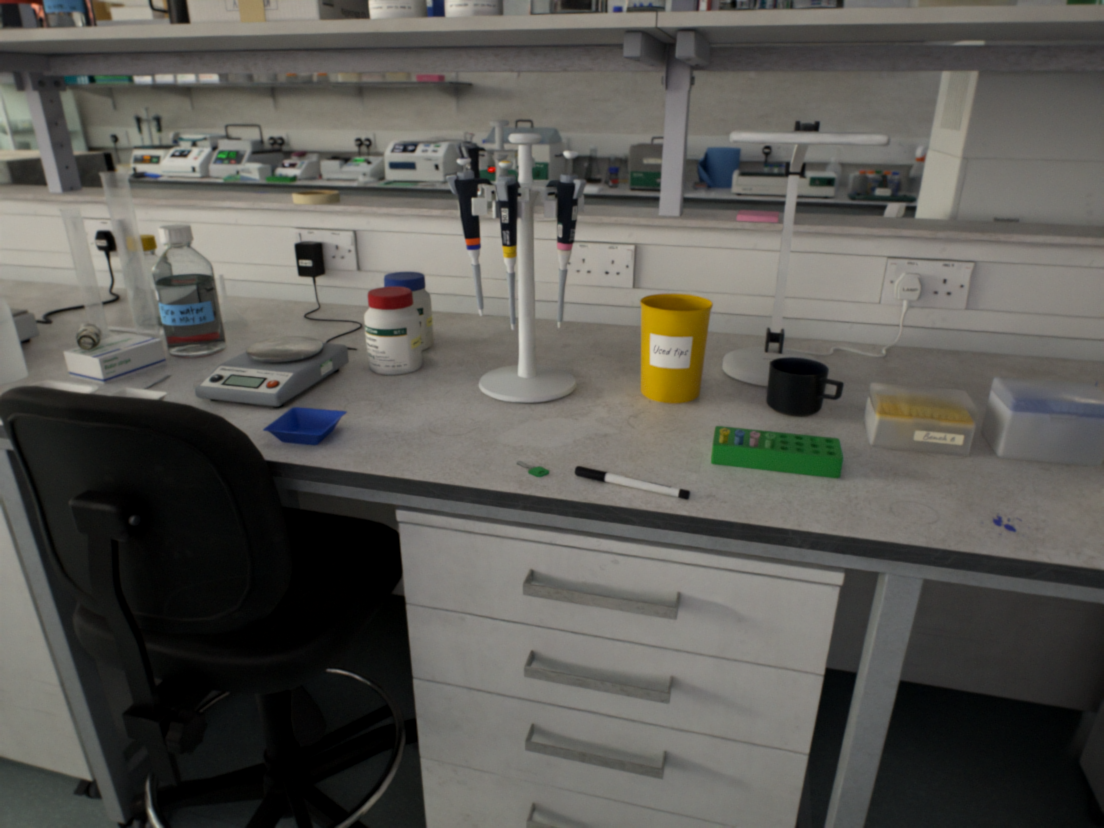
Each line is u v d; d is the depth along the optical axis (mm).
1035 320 1359
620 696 1041
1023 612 1560
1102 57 1219
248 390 1124
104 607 963
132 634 980
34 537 1198
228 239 1723
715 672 985
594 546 955
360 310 1662
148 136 4912
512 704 1099
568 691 1062
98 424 867
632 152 3818
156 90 4962
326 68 1553
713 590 937
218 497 926
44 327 1531
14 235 1876
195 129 4933
